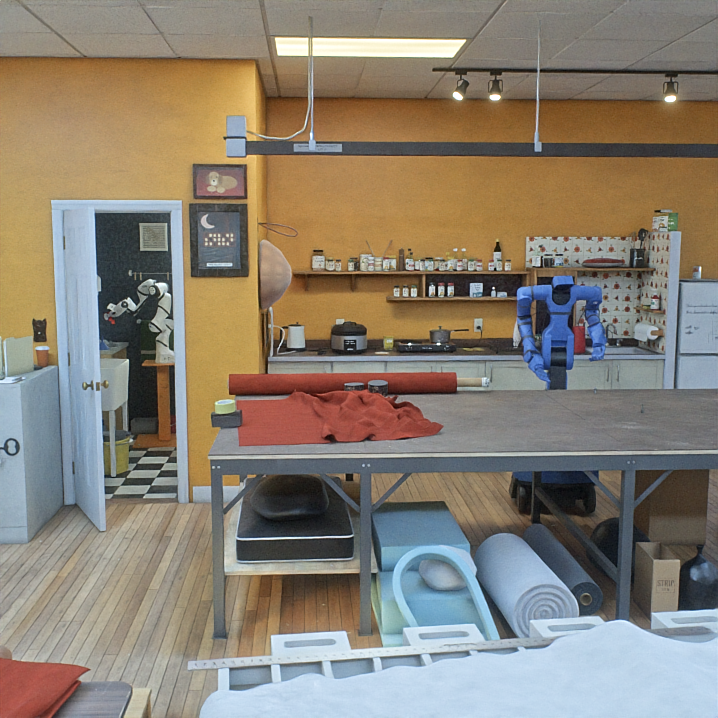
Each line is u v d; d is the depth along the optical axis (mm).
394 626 4104
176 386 6205
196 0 4507
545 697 2276
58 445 6128
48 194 5991
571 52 5730
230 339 6181
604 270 7485
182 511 6109
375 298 7748
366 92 7261
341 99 7514
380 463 4077
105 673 3813
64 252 6048
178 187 6029
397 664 2532
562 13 4756
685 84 6884
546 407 5182
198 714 3482
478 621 4107
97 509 5684
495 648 2548
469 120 7590
